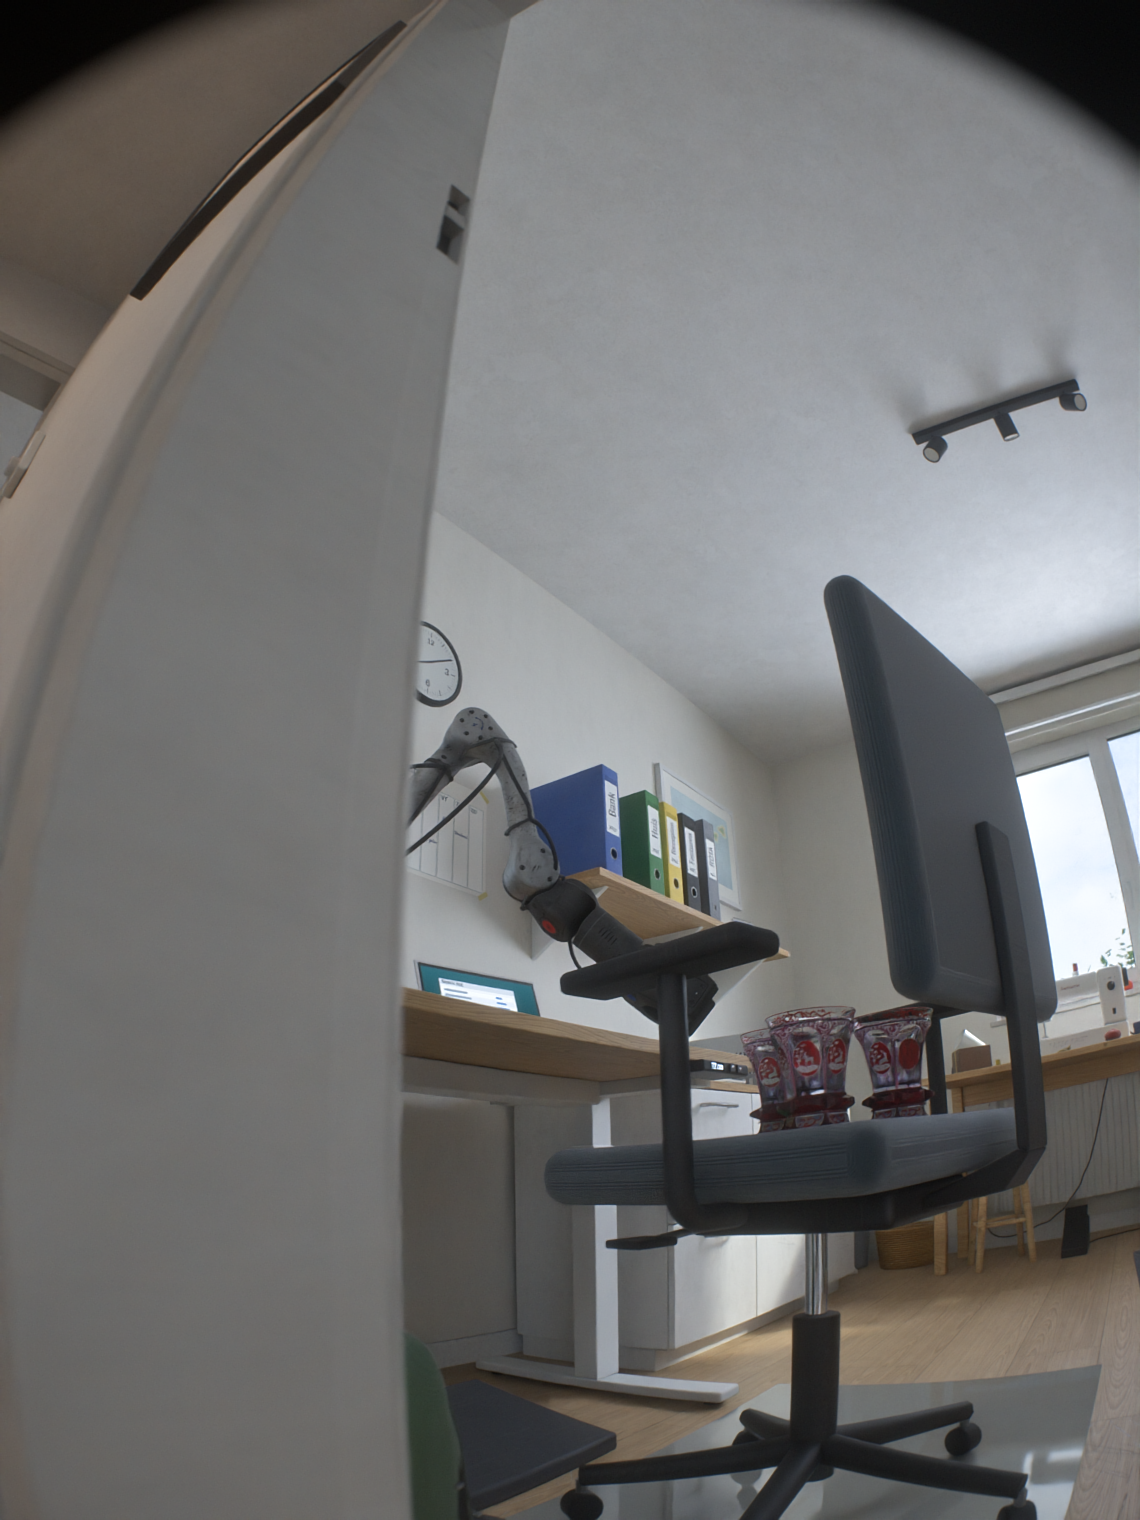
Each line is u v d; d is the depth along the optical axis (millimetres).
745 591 2926
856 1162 649
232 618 224
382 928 245
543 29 1011
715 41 1018
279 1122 199
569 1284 1874
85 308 1545
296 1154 200
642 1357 1698
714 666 3393
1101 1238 2374
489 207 1494
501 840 2403
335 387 281
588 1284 1589
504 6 776
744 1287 1941
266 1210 188
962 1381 1206
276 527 244
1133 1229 2326
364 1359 195
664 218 1521
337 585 261
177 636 208
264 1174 191
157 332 450
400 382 315
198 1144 179
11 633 364
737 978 3080
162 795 195
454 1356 1767
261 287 258
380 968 240
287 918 218
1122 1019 2466
